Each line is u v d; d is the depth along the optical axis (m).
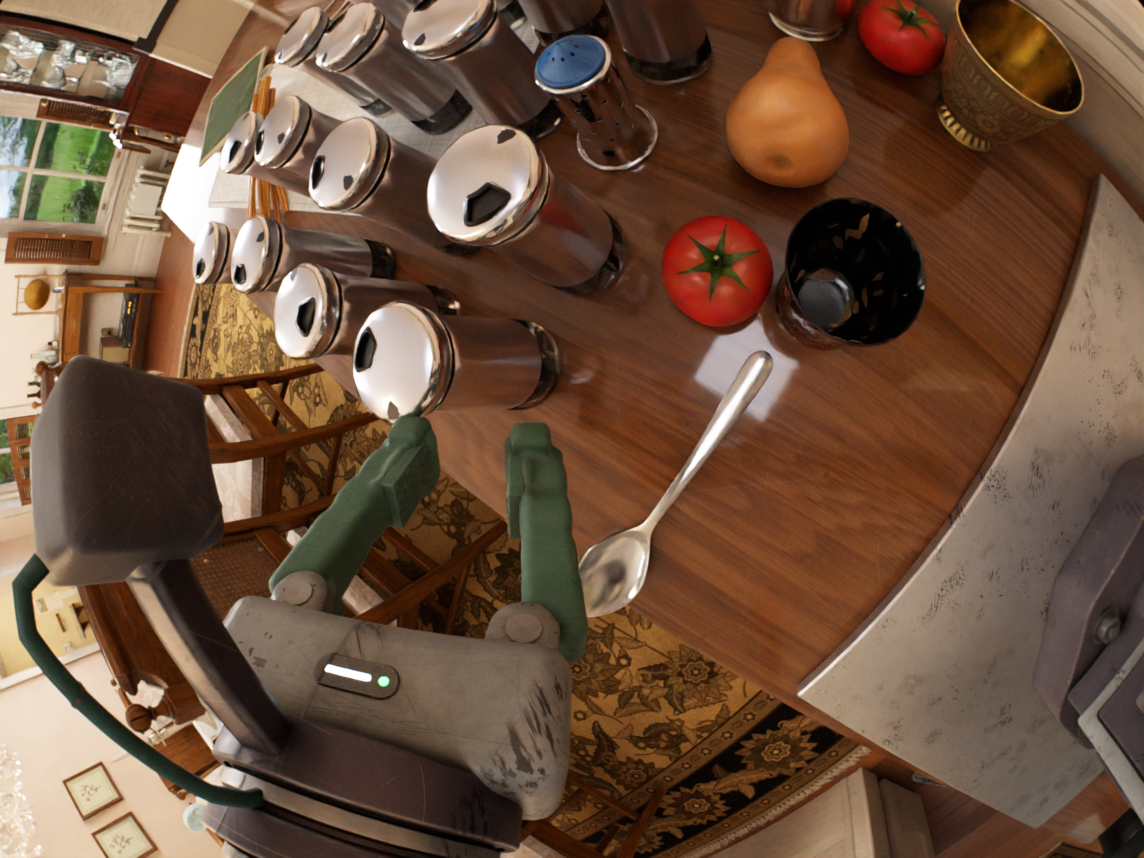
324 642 0.077
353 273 0.278
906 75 0.159
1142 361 0.106
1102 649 0.102
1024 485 0.161
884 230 0.139
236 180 0.404
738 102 0.163
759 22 0.188
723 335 0.236
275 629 0.077
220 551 0.687
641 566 0.266
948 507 0.194
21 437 1.496
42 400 0.432
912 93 0.161
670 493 0.249
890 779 0.859
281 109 0.186
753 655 0.250
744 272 0.187
